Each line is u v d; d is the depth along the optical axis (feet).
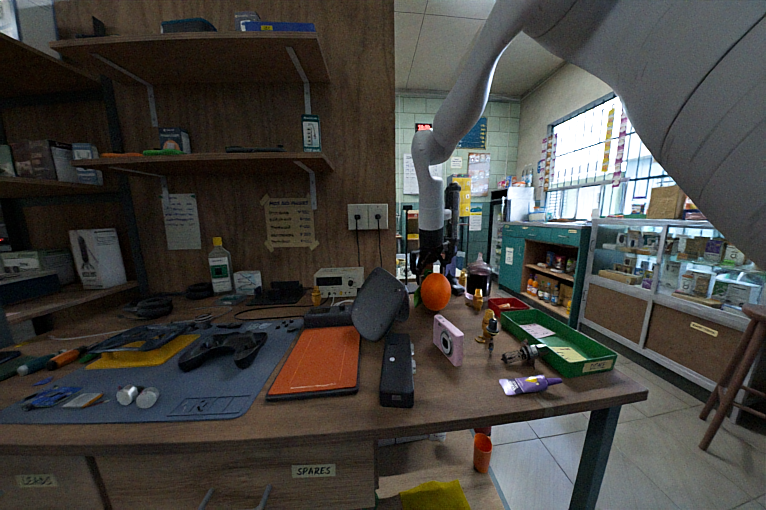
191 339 1.575
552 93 8.808
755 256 0.252
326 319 1.733
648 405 3.821
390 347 1.349
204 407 1.009
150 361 1.318
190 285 2.486
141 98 2.334
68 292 2.201
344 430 0.912
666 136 0.327
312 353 1.388
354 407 1.025
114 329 1.765
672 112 0.304
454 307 2.132
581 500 1.297
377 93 2.551
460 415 0.968
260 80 2.383
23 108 2.218
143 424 0.922
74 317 2.680
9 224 2.332
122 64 1.958
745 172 0.228
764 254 0.238
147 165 2.003
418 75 9.262
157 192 2.522
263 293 2.583
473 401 1.040
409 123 10.562
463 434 2.939
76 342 1.558
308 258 2.822
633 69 0.406
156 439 0.858
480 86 0.907
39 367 1.232
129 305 2.126
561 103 8.391
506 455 3.186
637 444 3.167
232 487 1.027
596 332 5.987
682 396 3.934
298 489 1.061
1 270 8.307
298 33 1.822
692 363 3.913
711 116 0.256
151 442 0.845
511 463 3.074
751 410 2.564
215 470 1.002
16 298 1.832
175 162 1.962
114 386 1.122
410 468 2.551
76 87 2.168
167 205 2.540
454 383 1.159
